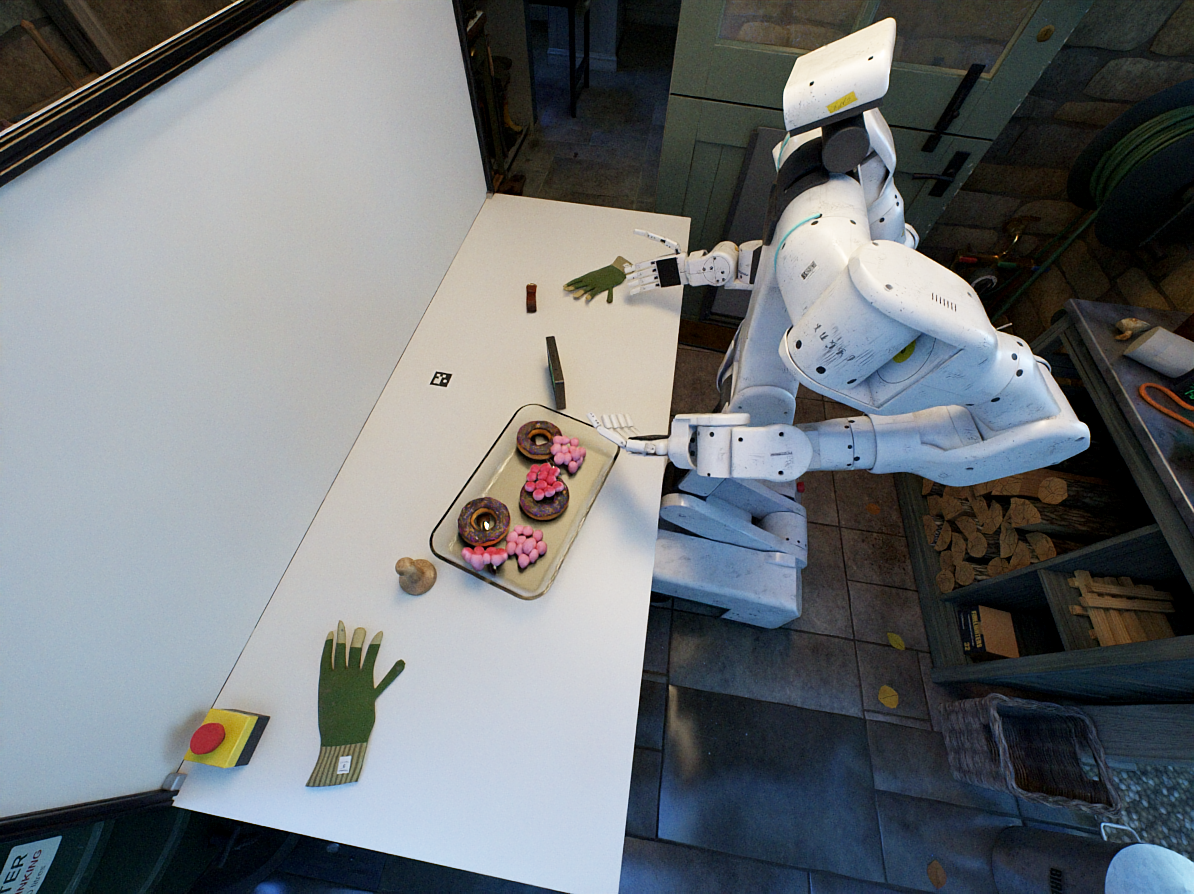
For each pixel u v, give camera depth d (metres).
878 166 0.699
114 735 0.590
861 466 0.614
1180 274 1.356
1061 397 0.507
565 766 0.710
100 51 0.927
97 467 0.523
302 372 0.817
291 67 0.694
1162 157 1.128
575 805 0.685
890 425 0.587
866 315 0.423
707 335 2.216
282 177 0.709
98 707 0.565
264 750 0.709
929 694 1.514
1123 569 1.165
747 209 1.651
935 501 1.743
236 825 0.953
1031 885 1.162
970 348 0.412
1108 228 1.285
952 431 0.564
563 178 3.107
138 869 0.803
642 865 1.266
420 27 1.003
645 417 1.067
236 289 0.661
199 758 0.657
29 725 0.498
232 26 0.581
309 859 1.248
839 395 0.501
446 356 1.147
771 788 1.367
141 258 0.533
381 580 0.851
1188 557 0.905
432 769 0.703
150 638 0.617
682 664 1.538
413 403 1.067
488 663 0.783
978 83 1.234
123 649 0.584
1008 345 0.454
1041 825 1.341
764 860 1.282
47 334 0.461
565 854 0.656
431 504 0.935
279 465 0.798
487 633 0.808
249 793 0.681
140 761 0.631
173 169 0.552
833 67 0.449
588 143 3.370
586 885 0.639
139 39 1.052
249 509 0.748
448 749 0.717
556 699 0.758
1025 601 1.466
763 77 1.334
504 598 0.841
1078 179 1.374
